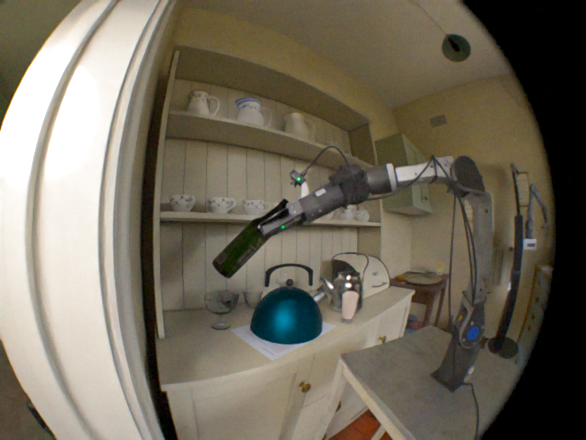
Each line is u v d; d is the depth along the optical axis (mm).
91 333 144
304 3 703
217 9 845
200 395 360
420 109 1323
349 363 342
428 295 952
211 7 822
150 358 638
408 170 267
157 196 565
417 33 496
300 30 993
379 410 188
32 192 121
